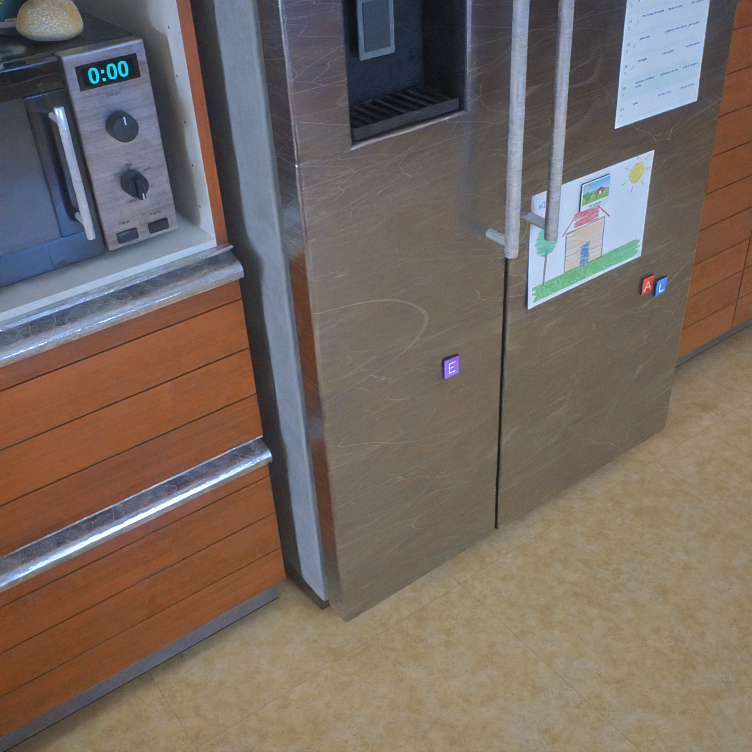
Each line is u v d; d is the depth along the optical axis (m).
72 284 1.215
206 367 1.375
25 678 1.438
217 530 1.548
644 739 1.513
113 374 1.281
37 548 1.343
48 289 1.207
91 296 1.210
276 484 1.668
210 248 1.305
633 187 1.576
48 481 1.297
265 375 1.501
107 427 1.316
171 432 1.392
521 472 1.778
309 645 1.710
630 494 2.003
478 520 1.763
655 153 1.571
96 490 1.355
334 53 1.094
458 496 1.684
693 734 1.516
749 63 1.866
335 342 1.314
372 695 1.613
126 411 1.323
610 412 1.881
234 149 1.266
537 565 1.846
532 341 1.603
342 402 1.380
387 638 1.714
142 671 1.668
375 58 1.250
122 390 1.303
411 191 1.270
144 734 1.570
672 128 1.568
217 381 1.401
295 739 1.548
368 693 1.616
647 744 1.505
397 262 1.316
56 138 1.141
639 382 1.897
